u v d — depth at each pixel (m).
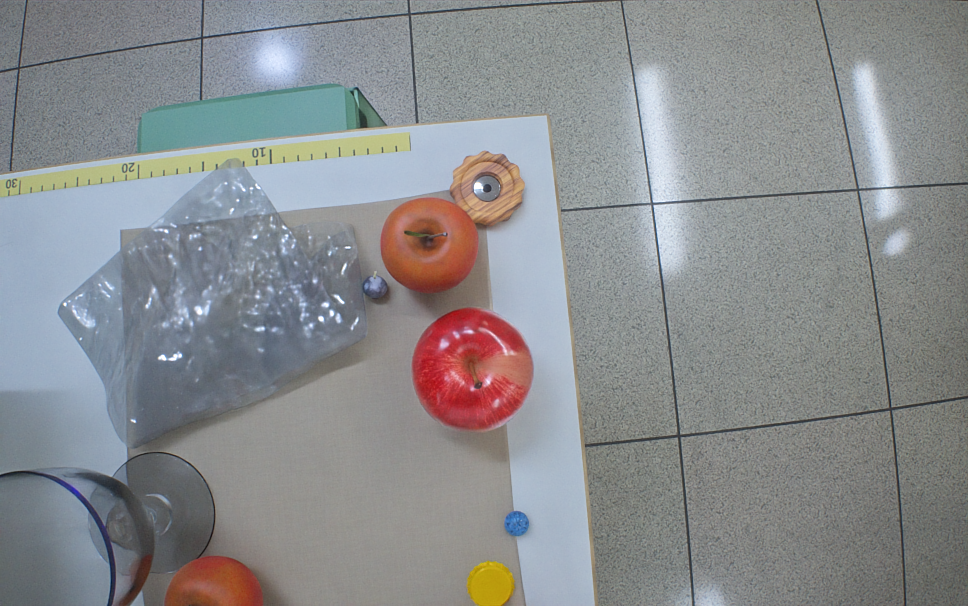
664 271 1.197
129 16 1.284
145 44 1.274
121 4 1.289
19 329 0.429
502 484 0.411
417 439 0.415
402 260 0.376
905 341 1.172
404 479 0.411
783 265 1.196
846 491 1.136
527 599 0.401
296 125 0.772
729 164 1.224
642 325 1.184
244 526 0.407
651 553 1.127
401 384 0.420
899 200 1.211
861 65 1.252
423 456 0.413
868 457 1.144
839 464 1.143
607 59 1.256
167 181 0.442
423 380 0.355
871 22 1.265
